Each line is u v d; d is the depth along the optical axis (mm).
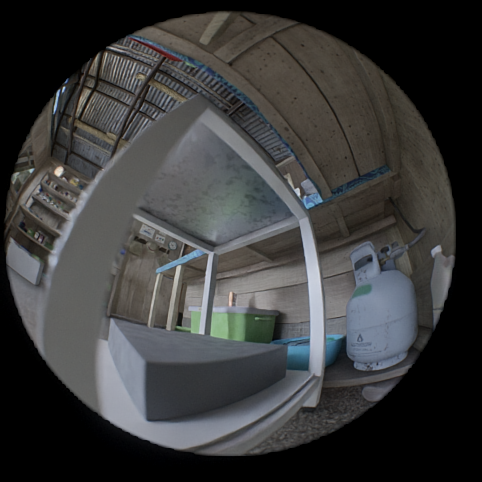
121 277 2425
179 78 1335
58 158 1743
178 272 1362
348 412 106
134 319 2285
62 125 1305
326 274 873
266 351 259
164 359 144
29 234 1035
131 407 80
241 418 107
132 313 2308
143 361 116
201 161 409
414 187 265
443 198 109
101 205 77
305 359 437
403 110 117
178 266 1414
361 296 380
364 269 433
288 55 182
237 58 212
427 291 221
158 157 123
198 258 1223
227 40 161
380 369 183
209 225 683
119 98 1550
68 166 1960
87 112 1450
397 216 543
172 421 80
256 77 260
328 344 430
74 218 61
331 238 890
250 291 1275
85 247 63
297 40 130
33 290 547
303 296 925
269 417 111
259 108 323
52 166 1610
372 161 394
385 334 230
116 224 82
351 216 687
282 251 1083
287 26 88
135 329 302
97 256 68
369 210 622
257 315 808
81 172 2255
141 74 1025
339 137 365
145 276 2785
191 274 1748
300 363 441
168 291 3016
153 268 2970
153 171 115
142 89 1187
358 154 393
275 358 270
